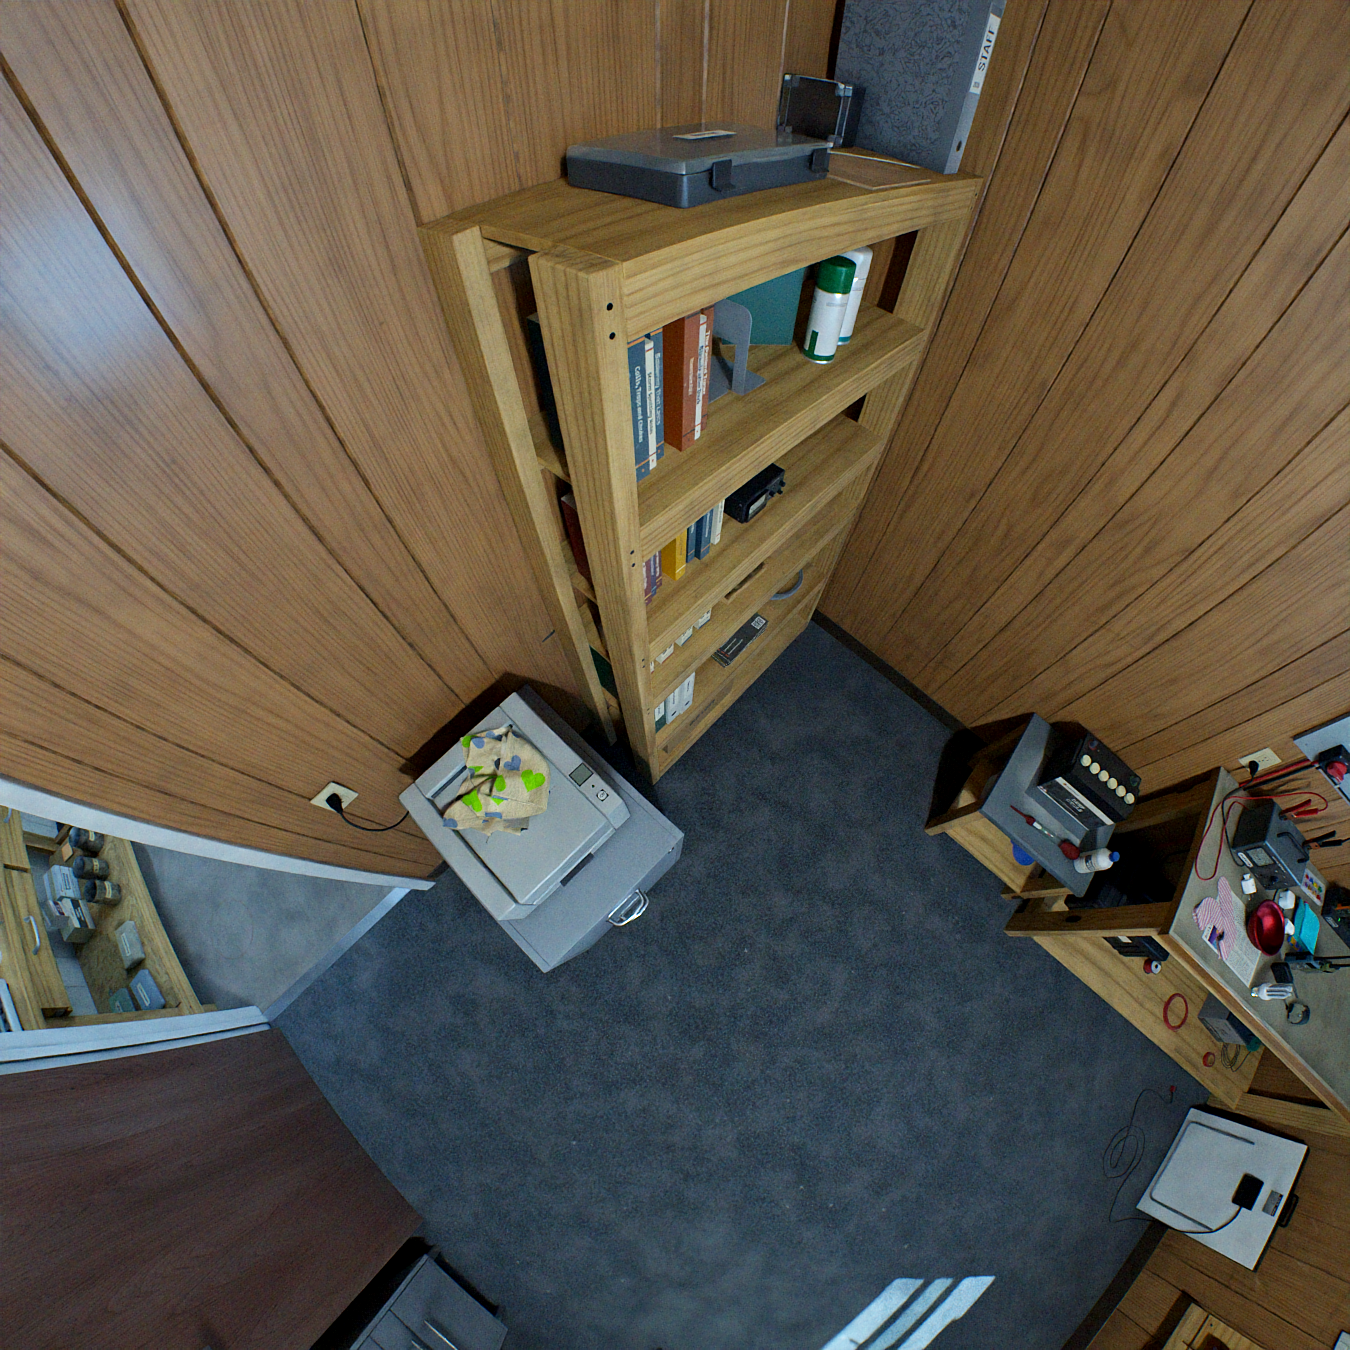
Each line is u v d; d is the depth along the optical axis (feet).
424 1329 2.513
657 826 4.006
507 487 2.753
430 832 3.322
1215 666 3.223
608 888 3.786
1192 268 1.780
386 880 4.781
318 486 1.965
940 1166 4.246
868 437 4.214
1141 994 4.553
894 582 5.782
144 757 1.909
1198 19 0.830
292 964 5.264
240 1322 1.535
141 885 5.073
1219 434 2.274
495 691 4.300
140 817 2.034
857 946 5.563
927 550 5.086
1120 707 4.321
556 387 1.678
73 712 1.481
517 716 3.714
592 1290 3.622
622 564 2.370
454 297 1.677
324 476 1.958
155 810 2.106
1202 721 3.591
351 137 1.083
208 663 1.993
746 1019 5.214
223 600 1.893
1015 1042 4.883
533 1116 4.654
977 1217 3.859
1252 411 2.009
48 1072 1.898
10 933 2.600
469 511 2.801
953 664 5.927
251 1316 1.634
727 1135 4.587
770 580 4.569
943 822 5.699
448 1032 5.057
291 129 0.935
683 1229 4.038
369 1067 4.774
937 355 3.536
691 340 1.949
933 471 4.373
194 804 2.333
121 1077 2.475
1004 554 4.379
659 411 2.206
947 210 2.193
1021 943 5.451
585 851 3.632
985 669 5.557
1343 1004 2.372
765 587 4.535
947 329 3.313
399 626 2.943
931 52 1.543
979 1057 4.845
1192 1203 2.982
